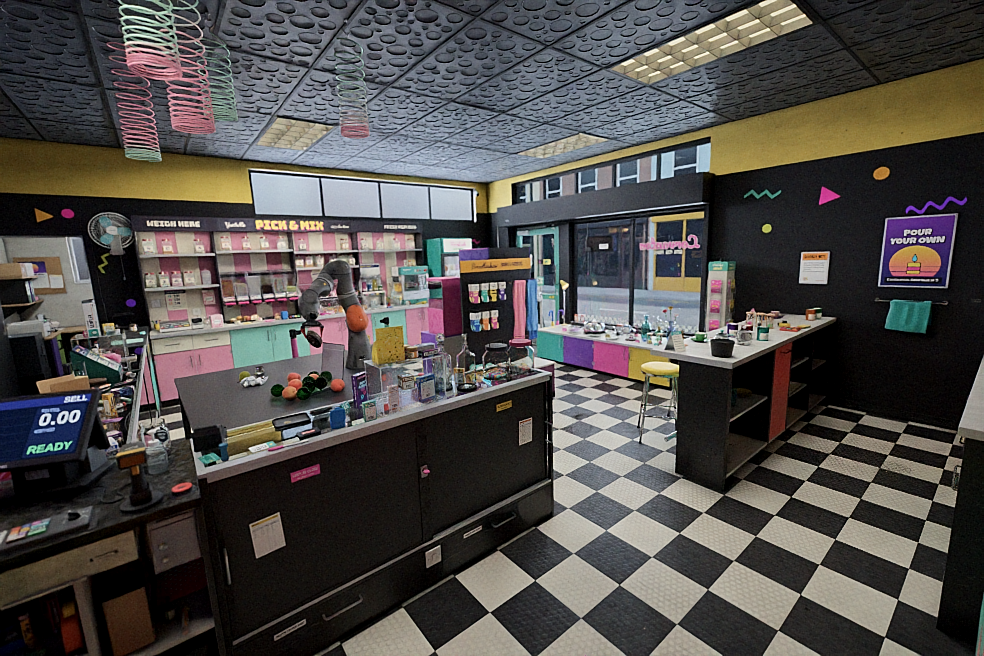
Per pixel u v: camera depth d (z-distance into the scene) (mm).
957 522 1720
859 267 4038
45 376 5655
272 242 5987
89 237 4811
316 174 6285
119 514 1236
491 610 1989
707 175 4828
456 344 4846
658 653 1747
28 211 4506
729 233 4904
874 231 3922
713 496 2834
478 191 8136
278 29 2543
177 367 5006
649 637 1821
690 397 2984
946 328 3640
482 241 8322
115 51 2723
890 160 3777
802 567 2184
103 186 4849
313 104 3770
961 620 1748
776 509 2670
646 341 5387
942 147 3524
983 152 3357
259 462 1570
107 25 2433
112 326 3139
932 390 3757
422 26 2561
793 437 3657
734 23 2689
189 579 1608
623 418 4206
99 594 1365
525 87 3572
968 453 1671
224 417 2299
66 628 1210
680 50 2982
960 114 3424
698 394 2935
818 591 2029
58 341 6288
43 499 1333
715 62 3208
